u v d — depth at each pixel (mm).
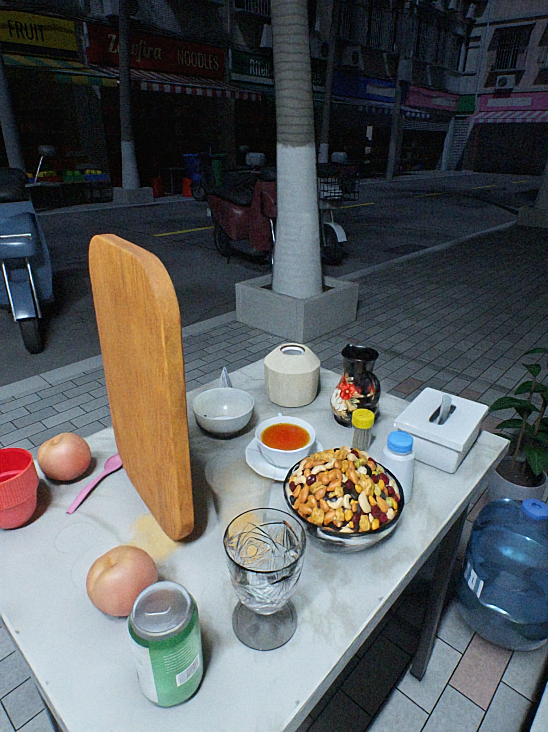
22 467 683
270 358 968
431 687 1159
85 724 439
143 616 422
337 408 893
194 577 592
